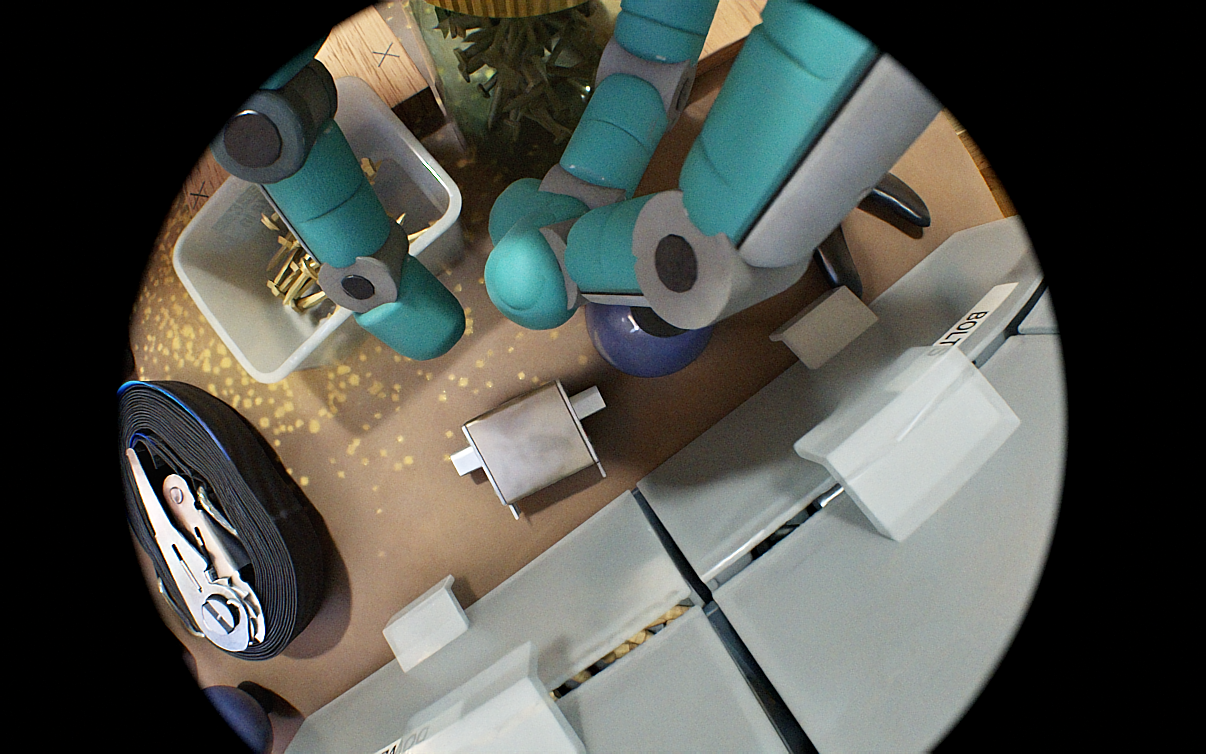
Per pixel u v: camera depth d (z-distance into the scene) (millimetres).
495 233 107
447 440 217
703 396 225
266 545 181
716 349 223
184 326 197
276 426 209
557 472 194
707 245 56
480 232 206
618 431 224
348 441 213
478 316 211
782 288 67
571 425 192
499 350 214
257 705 203
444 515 222
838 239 207
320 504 216
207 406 184
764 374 226
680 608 206
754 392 227
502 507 224
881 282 226
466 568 226
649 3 81
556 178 100
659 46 88
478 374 214
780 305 223
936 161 219
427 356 123
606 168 97
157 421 172
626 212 72
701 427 227
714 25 183
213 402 191
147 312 193
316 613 223
